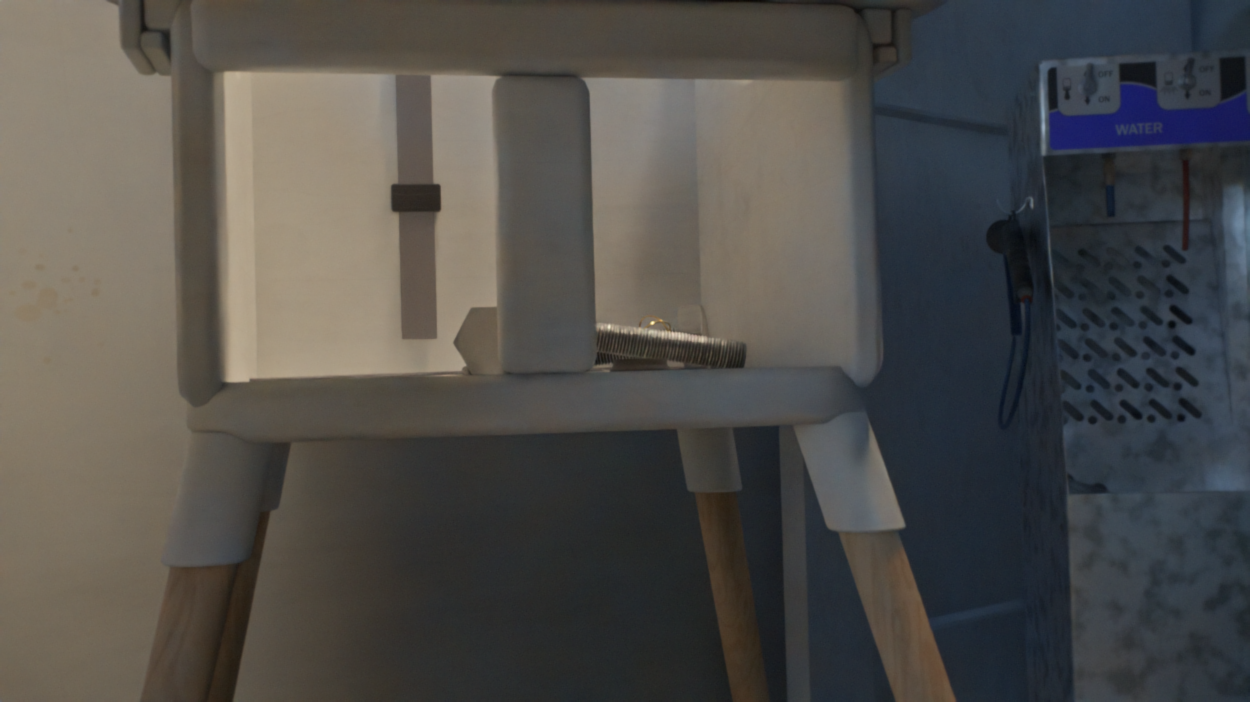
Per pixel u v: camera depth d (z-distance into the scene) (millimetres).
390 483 1355
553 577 1482
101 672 1166
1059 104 1336
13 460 1126
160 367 1209
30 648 1129
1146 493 1242
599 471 1528
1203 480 1439
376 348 998
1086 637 1247
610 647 1530
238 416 679
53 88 1157
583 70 714
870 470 739
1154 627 1239
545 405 702
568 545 1496
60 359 1153
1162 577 1239
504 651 1436
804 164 807
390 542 1353
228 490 676
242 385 685
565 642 1489
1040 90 1340
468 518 1413
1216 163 1477
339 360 992
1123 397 1472
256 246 984
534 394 701
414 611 1368
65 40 1165
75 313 1163
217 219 688
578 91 711
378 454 1347
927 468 1728
